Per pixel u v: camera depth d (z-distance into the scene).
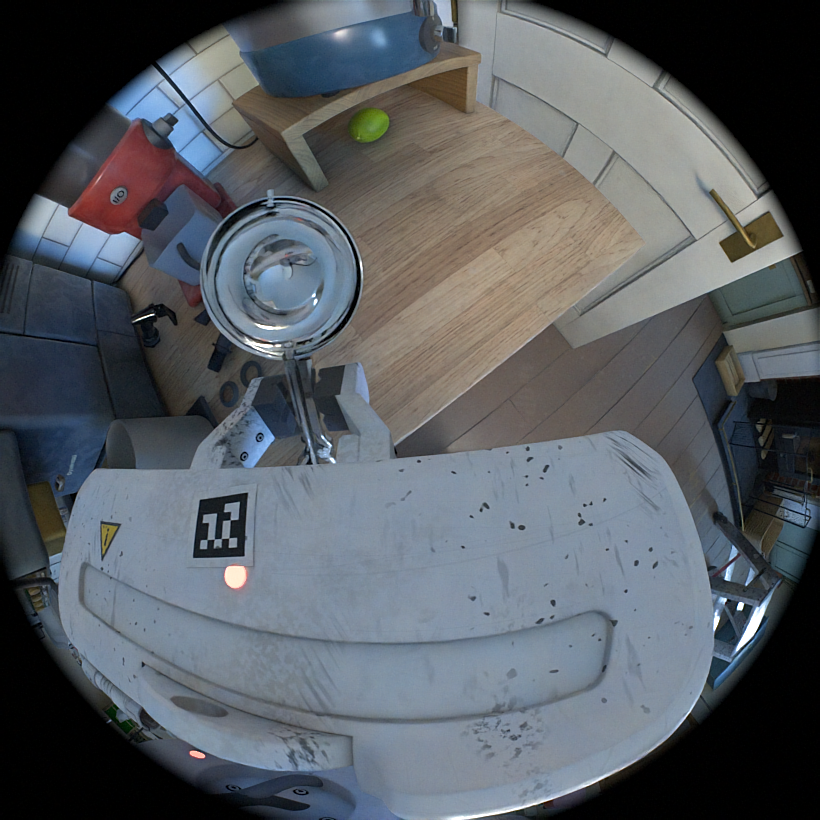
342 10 0.066
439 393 0.318
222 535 0.054
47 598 0.091
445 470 0.060
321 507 0.058
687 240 0.329
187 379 0.356
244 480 0.064
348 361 0.328
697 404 1.063
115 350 0.292
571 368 1.155
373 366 0.325
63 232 0.179
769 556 0.884
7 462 0.076
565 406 1.162
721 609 0.562
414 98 0.308
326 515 0.056
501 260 0.306
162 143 0.149
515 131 0.293
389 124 0.314
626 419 1.126
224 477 0.065
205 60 0.120
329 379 0.098
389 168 0.317
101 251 0.292
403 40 0.121
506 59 0.265
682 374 1.074
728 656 0.364
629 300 0.633
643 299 0.577
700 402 1.060
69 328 0.207
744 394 0.986
